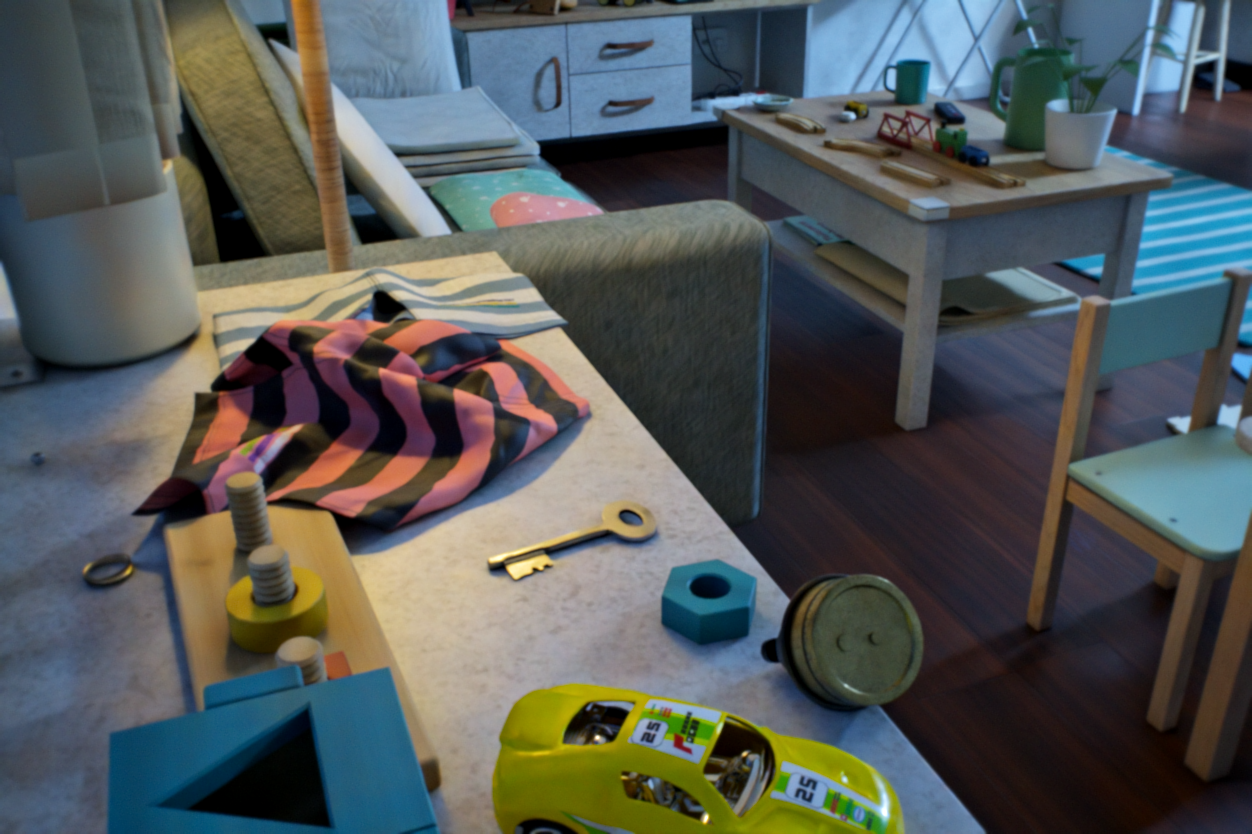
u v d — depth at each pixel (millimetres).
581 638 525
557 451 680
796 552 1942
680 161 4136
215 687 342
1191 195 3640
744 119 2704
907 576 1875
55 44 529
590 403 735
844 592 467
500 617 540
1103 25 4684
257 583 494
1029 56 2426
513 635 528
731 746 433
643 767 387
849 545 1957
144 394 759
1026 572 1878
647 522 601
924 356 2245
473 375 749
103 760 462
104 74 547
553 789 394
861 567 1899
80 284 761
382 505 602
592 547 590
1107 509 1564
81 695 497
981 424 2331
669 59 3985
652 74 3987
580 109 3951
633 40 3914
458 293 883
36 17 521
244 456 631
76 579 574
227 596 503
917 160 2360
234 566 553
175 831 293
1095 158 2265
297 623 493
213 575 547
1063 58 2329
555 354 803
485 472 636
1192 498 1516
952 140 2320
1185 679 1516
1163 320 1575
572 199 2010
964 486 2120
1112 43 4656
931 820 427
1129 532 1535
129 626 539
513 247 1498
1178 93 4945
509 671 506
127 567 576
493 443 648
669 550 586
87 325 774
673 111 4071
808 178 2533
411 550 591
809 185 2534
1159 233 3325
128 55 552
